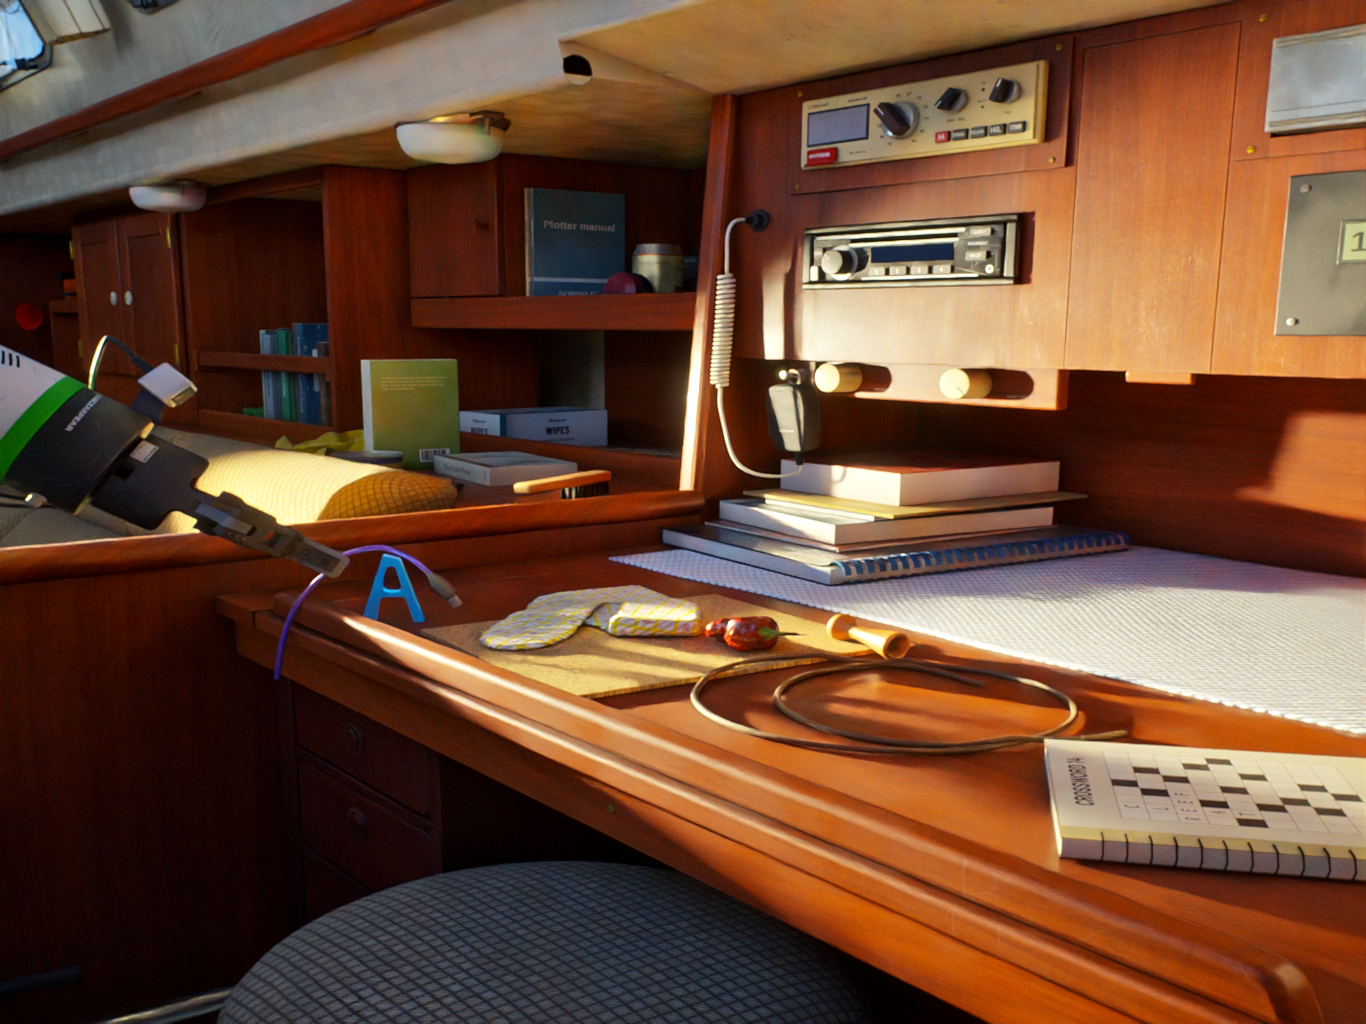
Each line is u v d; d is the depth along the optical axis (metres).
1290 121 0.920
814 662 0.907
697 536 1.329
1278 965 0.442
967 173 1.152
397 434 1.763
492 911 0.842
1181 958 0.458
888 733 0.753
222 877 1.173
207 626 1.127
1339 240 0.919
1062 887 0.500
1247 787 0.635
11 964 1.078
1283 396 1.257
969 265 1.158
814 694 0.832
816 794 0.598
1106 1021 0.497
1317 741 0.742
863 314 1.269
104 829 1.104
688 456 1.416
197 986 1.176
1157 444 1.364
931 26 1.083
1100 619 1.040
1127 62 1.029
